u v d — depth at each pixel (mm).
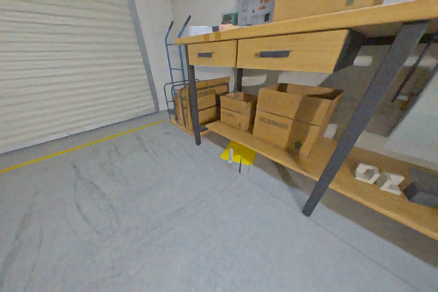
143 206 888
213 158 1276
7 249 705
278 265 629
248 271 614
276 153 992
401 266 616
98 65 1636
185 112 1701
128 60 1805
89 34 1494
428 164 852
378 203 655
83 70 1564
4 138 1384
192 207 875
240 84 1532
